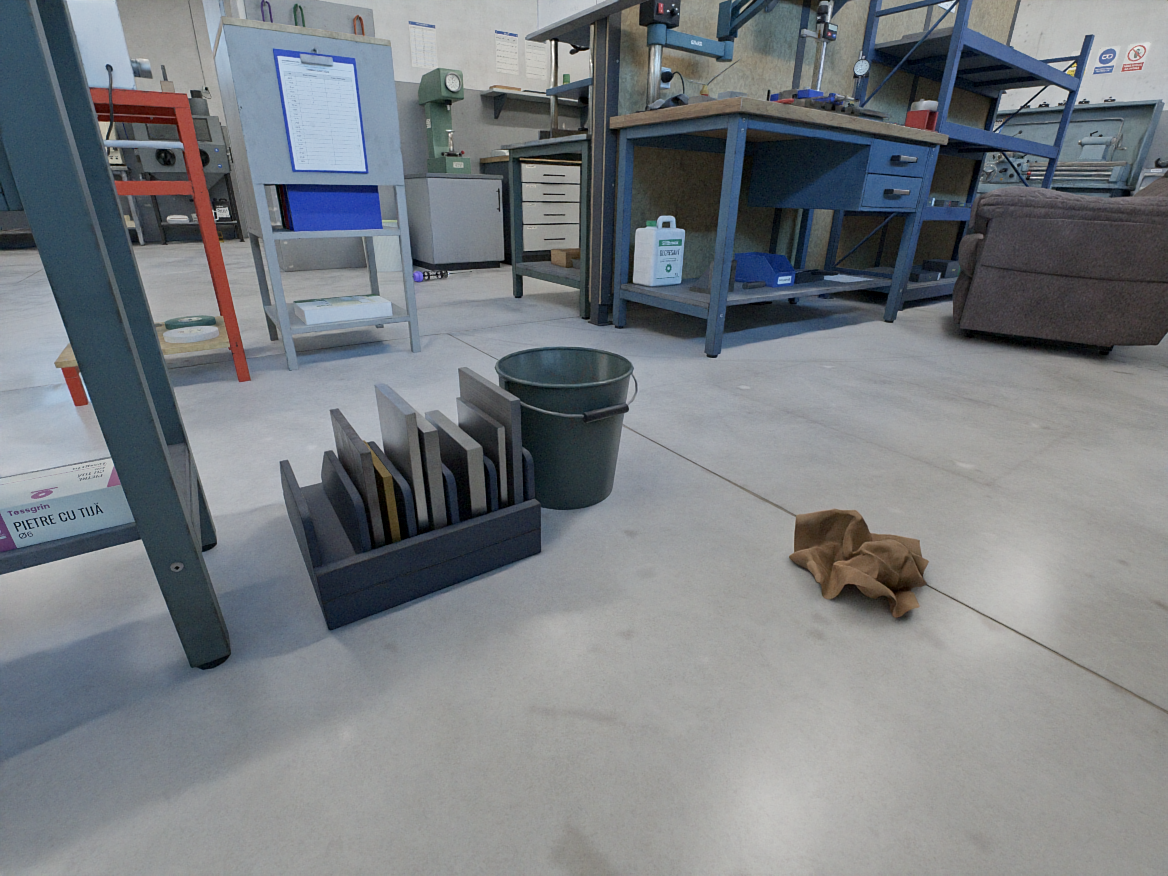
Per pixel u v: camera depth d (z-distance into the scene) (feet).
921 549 3.086
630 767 1.876
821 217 10.354
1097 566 2.948
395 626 2.477
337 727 1.995
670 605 2.638
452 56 13.995
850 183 7.367
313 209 5.714
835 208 7.619
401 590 2.579
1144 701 2.132
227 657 2.277
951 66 8.369
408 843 1.635
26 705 2.029
